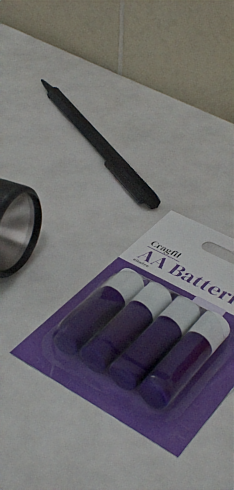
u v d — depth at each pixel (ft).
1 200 1.105
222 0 1.460
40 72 1.695
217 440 0.981
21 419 0.995
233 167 1.445
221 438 0.984
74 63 1.732
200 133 1.531
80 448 0.965
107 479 0.934
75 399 1.022
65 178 1.399
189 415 1.005
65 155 1.455
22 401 1.017
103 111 1.581
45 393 1.028
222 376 1.056
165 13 1.562
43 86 1.649
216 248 1.265
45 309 1.146
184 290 1.182
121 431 0.986
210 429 0.994
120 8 1.632
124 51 1.685
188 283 1.195
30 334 1.102
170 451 0.963
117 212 1.329
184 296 1.172
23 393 1.026
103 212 1.327
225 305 1.161
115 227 1.297
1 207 1.100
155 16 1.582
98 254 1.244
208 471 0.947
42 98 1.611
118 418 0.997
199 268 1.222
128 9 1.619
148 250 1.251
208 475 0.943
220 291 1.184
